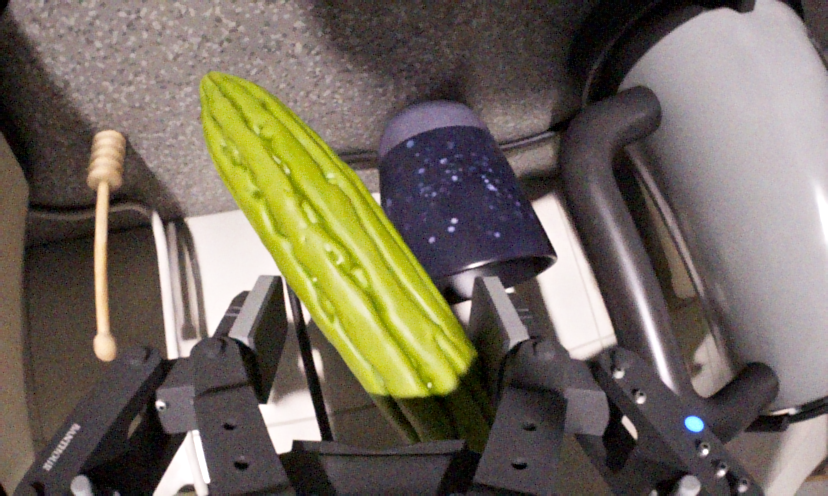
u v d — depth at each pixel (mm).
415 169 208
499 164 212
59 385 206
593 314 347
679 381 129
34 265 225
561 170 163
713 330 181
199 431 60
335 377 273
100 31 111
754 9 122
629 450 88
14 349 117
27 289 217
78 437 55
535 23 183
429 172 204
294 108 206
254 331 99
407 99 224
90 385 216
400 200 209
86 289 237
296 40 161
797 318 122
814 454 412
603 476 85
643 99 165
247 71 169
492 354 112
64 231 230
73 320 226
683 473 60
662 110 167
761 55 122
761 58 122
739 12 125
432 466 66
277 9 141
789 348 126
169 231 271
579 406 92
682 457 62
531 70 221
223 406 66
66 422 57
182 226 275
